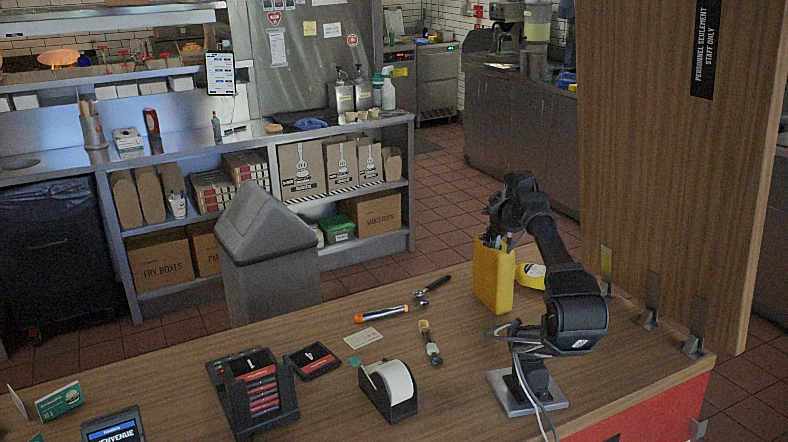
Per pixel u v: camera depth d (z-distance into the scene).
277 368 1.138
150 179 2.860
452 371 1.337
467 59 5.342
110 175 2.948
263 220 2.411
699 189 1.205
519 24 4.831
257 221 2.412
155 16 2.940
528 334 1.134
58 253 2.833
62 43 5.181
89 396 1.292
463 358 1.377
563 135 3.990
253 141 3.022
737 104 1.059
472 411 1.221
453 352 1.399
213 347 1.440
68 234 2.820
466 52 5.428
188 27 5.166
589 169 1.487
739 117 1.065
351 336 1.464
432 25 6.483
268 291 2.545
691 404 1.411
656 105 1.222
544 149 4.196
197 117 3.210
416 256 3.730
